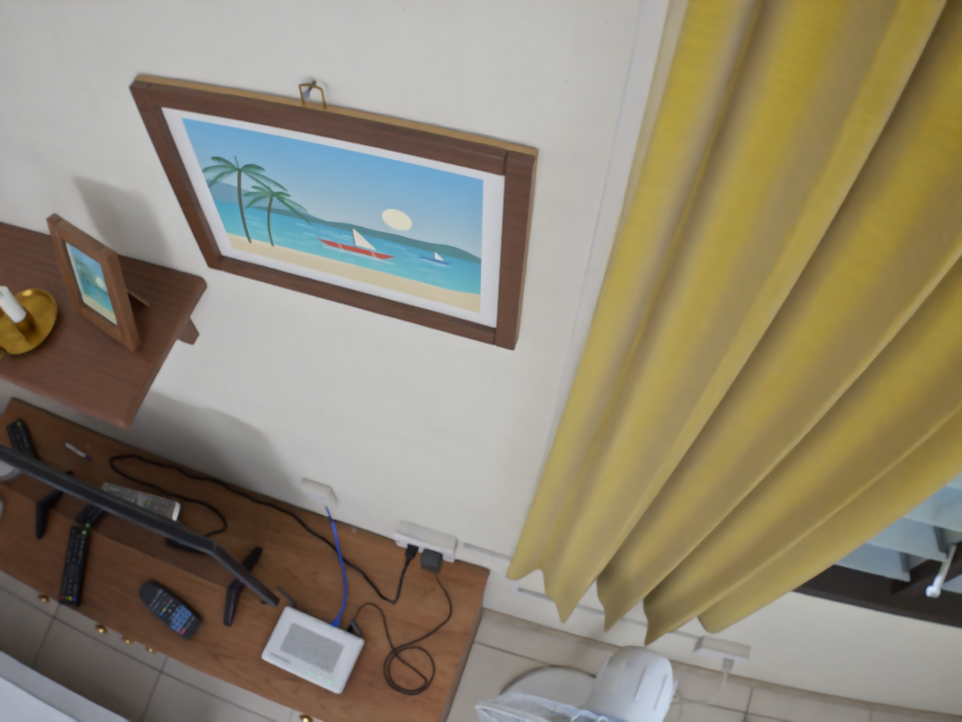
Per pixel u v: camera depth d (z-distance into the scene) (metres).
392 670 1.464
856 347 0.422
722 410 0.628
